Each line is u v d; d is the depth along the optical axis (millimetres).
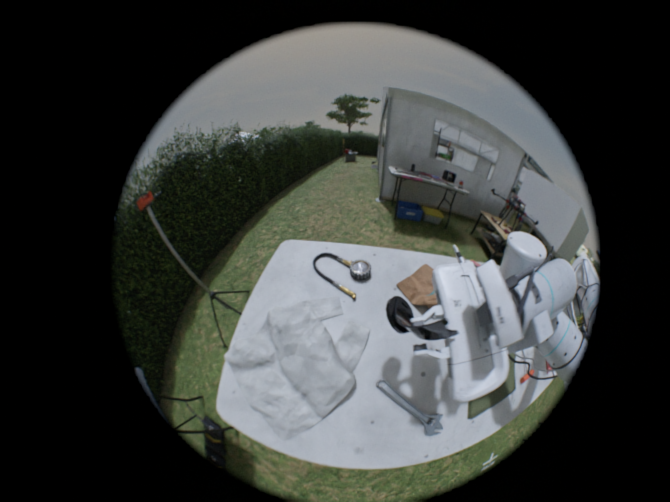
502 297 86
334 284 455
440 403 214
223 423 305
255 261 1508
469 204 2259
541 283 79
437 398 226
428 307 389
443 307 165
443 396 226
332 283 459
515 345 95
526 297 72
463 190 1532
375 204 2487
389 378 281
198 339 763
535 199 891
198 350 687
